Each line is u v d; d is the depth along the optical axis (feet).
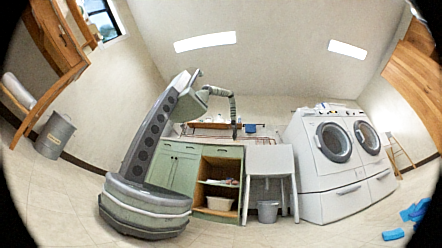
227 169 5.160
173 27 4.806
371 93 4.255
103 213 0.729
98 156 3.034
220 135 6.565
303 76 6.224
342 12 2.258
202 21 4.554
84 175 1.748
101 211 0.737
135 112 5.530
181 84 3.184
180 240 1.155
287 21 3.866
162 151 4.254
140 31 4.786
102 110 3.425
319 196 1.847
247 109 7.574
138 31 4.704
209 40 5.274
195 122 6.668
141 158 1.651
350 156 2.093
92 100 2.887
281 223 2.252
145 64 5.959
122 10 3.071
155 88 7.224
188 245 1.056
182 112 3.326
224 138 6.202
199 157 3.903
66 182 0.754
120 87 4.371
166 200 1.287
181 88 3.149
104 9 2.219
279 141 5.670
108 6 2.324
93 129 2.947
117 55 3.814
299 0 2.814
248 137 6.099
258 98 8.128
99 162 3.025
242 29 4.731
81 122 2.390
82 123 2.435
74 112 2.079
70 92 1.848
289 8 3.303
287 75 6.481
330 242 0.618
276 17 3.859
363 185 1.367
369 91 4.447
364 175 1.523
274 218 2.449
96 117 3.116
